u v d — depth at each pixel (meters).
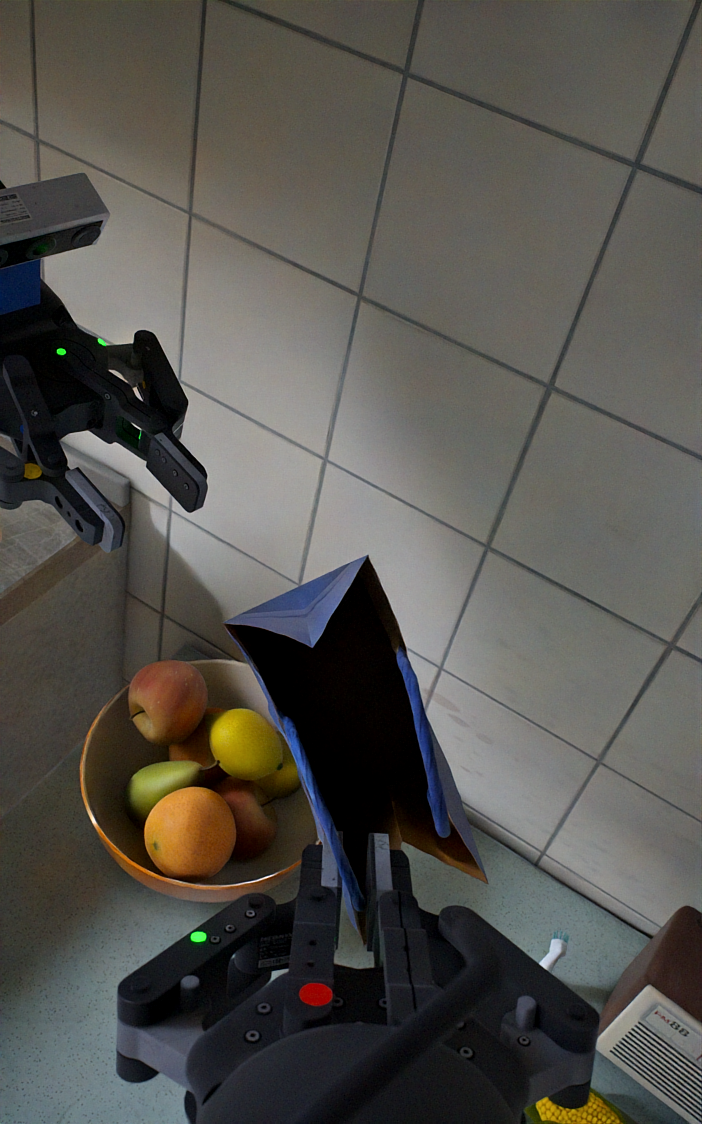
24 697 0.999
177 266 0.796
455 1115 0.200
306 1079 0.205
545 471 0.713
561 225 0.613
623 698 0.789
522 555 0.766
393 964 0.271
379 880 0.320
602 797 0.862
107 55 0.724
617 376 0.646
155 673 0.871
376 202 0.672
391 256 0.687
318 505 0.857
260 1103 0.204
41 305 0.503
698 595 0.702
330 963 0.269
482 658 0.849
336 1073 0.205
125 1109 0.747
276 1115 0.199
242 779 0.867
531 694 0.841
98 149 0.775
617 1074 0.826
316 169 0.683
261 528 0.912
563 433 0.689
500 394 0.699
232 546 0.950
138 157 0.759
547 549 0.750
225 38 0.667
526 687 0.840
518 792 0.918
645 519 0.691
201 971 0.274
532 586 0.777
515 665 0.833
